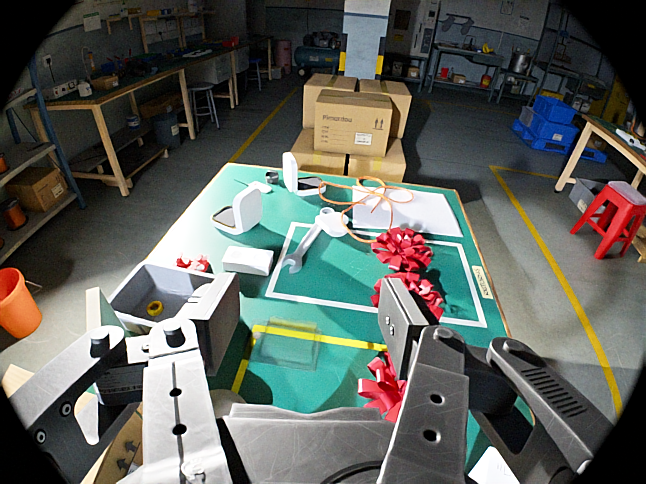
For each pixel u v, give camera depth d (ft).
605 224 6.938
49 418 0.168
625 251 6.339
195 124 11.282
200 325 0.293
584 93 16.010
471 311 1.975
